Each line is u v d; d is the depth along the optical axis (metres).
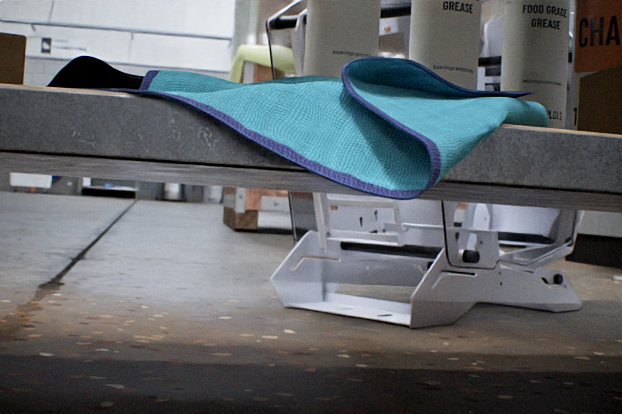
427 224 1.298
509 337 0.959
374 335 0.917
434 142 0.284
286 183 0.502
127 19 17.669
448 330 0.989
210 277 1.465
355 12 0.638
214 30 17.973
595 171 0.323
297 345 0.821
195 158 0.298
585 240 2.711
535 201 0.559
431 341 0.898
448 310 1.034
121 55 17.657
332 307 1.113
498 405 0.609
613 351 0.893
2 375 0.599
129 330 0.842
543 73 0.706
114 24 17.625
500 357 0.819
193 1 17.893
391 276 1.295
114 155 0.294
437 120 0.305
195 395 0.584
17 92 0.288
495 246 1.104
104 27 16.890
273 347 0.801
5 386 0.566
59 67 17.450
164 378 0.632
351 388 0.640
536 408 0.605
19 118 0.288
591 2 0.634
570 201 0.492
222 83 0.360
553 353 0.860
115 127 0.293
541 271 1.196
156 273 1.472
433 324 1.022
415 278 1.340
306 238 1.154
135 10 17.694
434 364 0.762
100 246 2.081
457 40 0.672
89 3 17.534
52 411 0.513
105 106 0.293
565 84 0.719
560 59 0.711
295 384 0.642
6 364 0.637
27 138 0.288
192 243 2.489
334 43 0.638
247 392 0.605
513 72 0.716
